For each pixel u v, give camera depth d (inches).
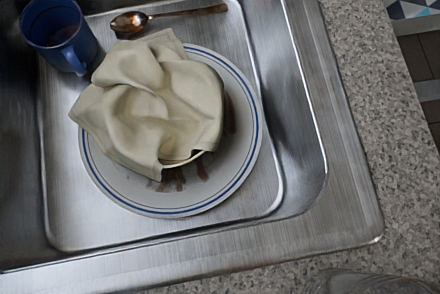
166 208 20.26
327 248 13.90
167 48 21.26
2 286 13.69
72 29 24.21
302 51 16.24
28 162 20.63
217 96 19.90
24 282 13.72
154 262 13.87
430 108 53.16
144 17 24.21
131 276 13.70
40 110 22.81
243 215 20.99
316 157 15.86
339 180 14.66
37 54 23.88
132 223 20.92
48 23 23.23
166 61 20.02
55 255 19.39
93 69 23.58
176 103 21.26
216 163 21.30
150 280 13.64
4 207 17.77
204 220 20.93
